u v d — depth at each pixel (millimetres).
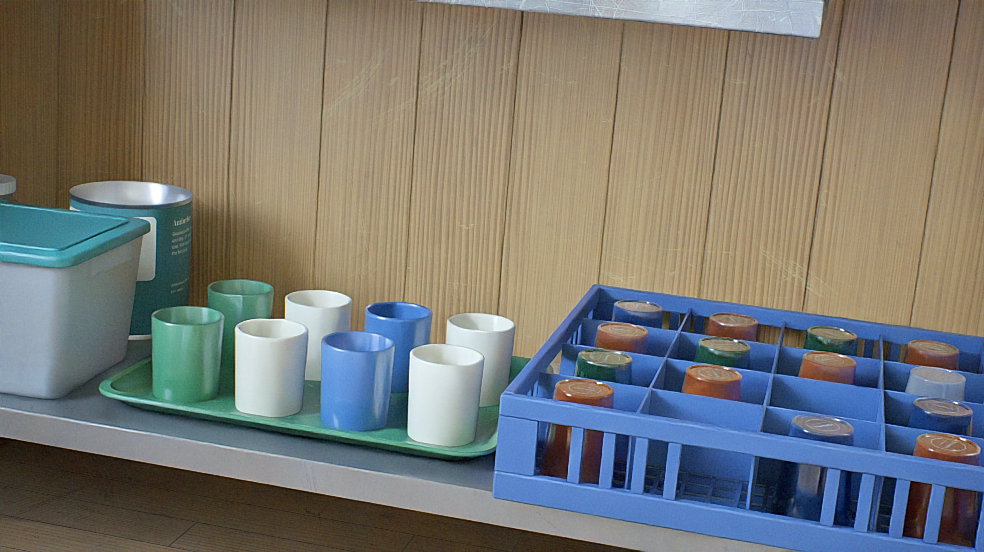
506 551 1916
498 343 1687
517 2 1310
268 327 1662
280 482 1521
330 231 2017
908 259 1826
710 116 1850
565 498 1423
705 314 1849
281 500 2022
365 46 1947
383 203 1988
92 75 2058
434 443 1564
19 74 2087
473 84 1920
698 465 1517
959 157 1784
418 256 1992
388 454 1540
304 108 1988
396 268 2004
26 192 2126
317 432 1539
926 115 1783
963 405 1553
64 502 1959
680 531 1419
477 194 1951
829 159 1824
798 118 1823
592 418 1399
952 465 1322
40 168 2111
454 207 1963
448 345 1615
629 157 1888
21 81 2089
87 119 2075
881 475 1339
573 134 1900
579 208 1920
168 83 2031
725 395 1617
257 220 2041
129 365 1761
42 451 2129
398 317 1779
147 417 1592
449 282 1988
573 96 1890
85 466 2086
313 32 1961
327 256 2026
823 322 1813
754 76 1826
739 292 1889
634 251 1913
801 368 1710
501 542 1942
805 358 1706
